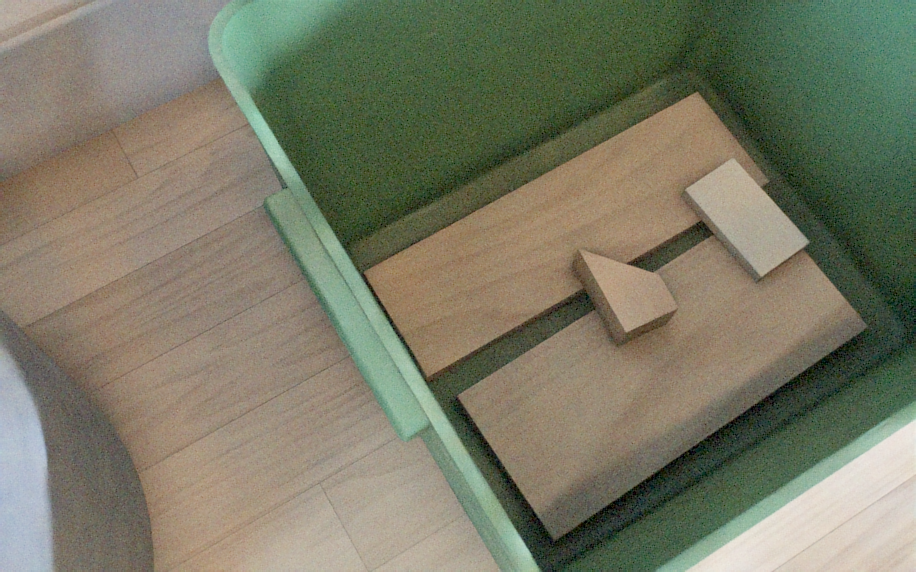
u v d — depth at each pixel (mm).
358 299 467
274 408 784
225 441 773
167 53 827
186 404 784
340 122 668
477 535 751
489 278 802
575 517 734
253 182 856
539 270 806
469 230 817
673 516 600
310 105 633
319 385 791
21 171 855
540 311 793
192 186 854
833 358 802
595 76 817
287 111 624
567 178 837
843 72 736
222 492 759
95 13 743
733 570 746
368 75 640
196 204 847
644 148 849
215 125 876
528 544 744
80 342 800
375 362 457
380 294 795
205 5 802
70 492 538
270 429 778
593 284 773
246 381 791
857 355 804
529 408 764
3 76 747
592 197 831
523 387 770
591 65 797
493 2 649
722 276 807
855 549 753
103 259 827
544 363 777
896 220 761
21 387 498
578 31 741
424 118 723
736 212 813
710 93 891
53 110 810
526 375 773
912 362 638
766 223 810
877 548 754
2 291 815
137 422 777
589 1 714
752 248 802
